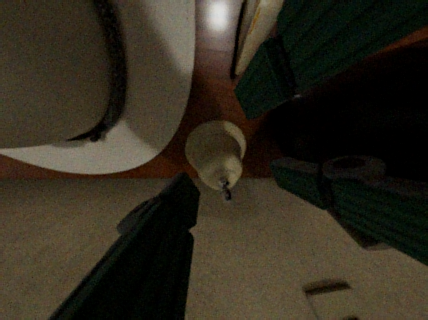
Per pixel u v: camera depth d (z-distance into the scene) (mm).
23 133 72
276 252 160
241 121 157
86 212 180
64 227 160
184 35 97
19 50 54
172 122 145
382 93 59
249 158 205
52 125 82
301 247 169
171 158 188
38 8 56
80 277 123
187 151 168
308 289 133
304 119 100
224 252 154
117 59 95
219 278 133
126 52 100
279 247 166
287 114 127
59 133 94
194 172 215
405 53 62
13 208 174
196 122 152
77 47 73
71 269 127
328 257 162
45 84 65
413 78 52
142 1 84
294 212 217
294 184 56
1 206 174
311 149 90
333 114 78
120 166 184
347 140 67
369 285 141
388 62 66
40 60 61
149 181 245
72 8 67
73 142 148
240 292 126
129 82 114
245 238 171
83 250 142
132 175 205
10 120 61
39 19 57
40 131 79
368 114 61
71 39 69
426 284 147
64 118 85
